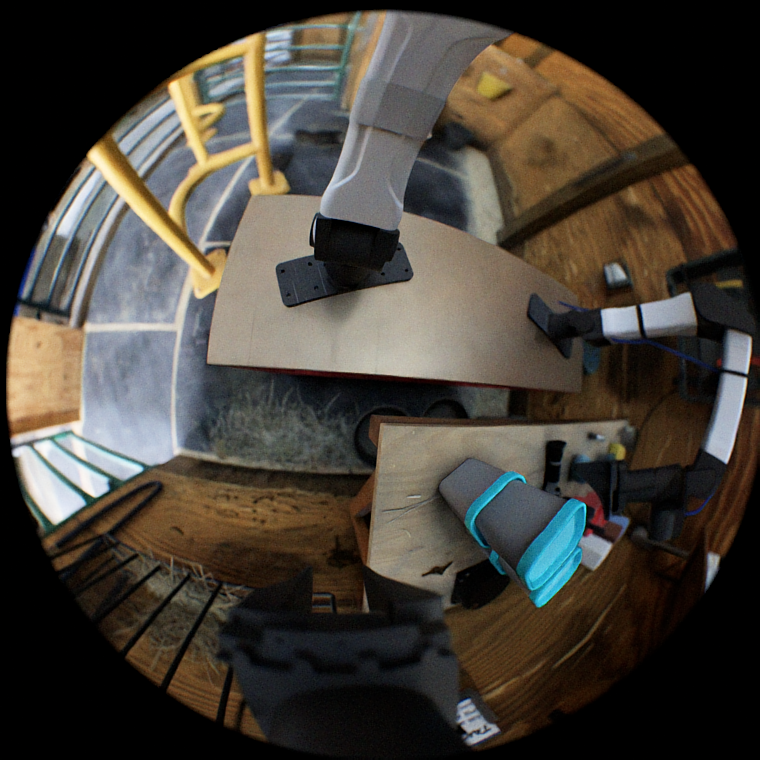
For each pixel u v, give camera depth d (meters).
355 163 0.089
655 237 0.304
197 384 0.867
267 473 0.929
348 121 0.959
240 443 0.945
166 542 0.293
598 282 0.711
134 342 0.708
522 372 0.388
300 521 0.622
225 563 0.337
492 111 0.742
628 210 0.385
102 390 0.610
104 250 0.454
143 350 0.738
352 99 0.796
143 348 0.737
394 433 0.261
